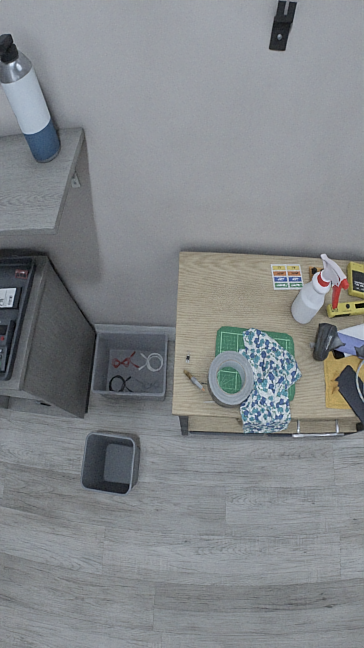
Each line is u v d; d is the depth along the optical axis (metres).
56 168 0.568
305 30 0.428
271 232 0.878
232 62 0.490
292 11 0.397
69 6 0.415
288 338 0.832
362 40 0.424
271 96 0.536
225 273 0.917
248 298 0.885
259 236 0.898
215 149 0.654
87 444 1.205
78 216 0.863
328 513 1.296
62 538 1.296
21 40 0.455
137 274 1.121
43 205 0.533
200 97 0.552
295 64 0.478
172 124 0.607
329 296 0.879
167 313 1.391
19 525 1.314
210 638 1.125
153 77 0.522
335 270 0.641
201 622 1.152
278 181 0.715
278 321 0.855
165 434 1.468
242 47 0.466
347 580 1.176
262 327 0.850
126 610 1.178
